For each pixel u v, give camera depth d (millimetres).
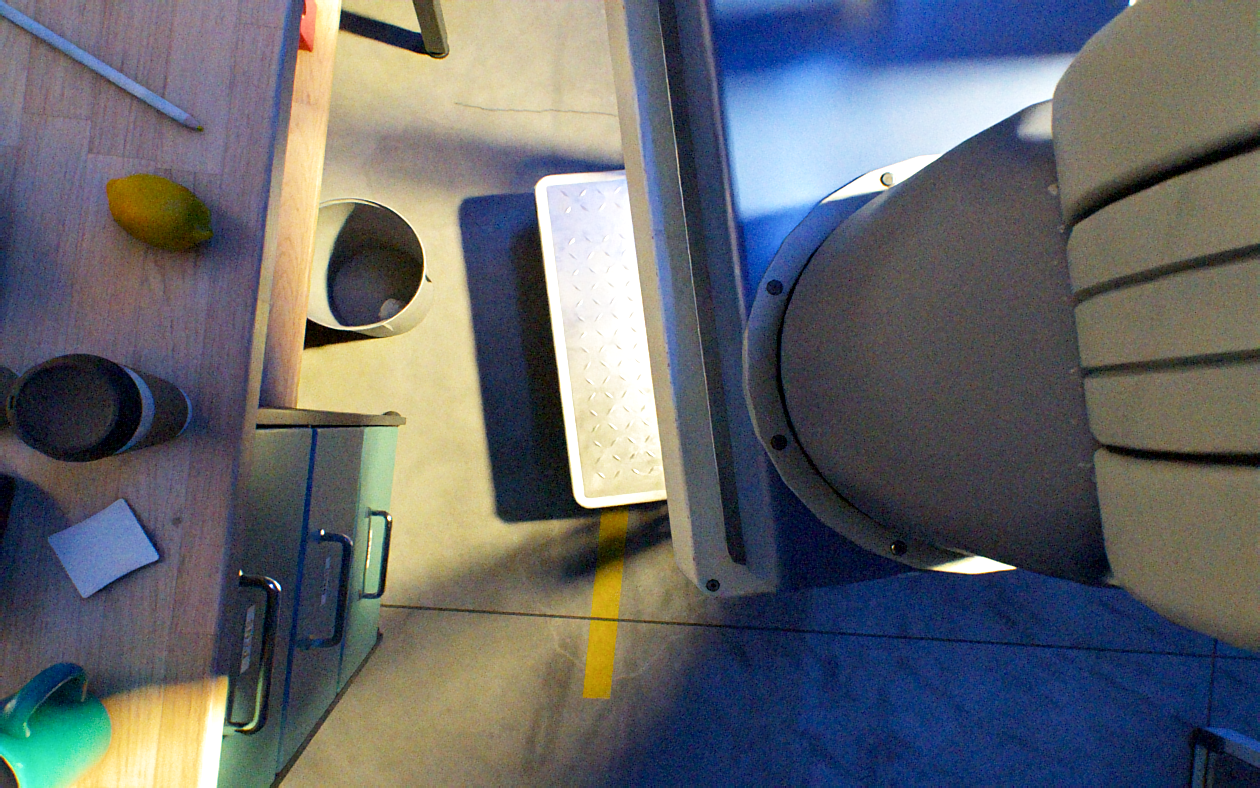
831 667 1470
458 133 1417
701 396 303
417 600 1400
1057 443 179
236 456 529
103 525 514
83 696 499
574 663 1425
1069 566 187
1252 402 106
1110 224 127
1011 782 1501
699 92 280
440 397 1408
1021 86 275
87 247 521
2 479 501
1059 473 179
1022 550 190
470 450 1412
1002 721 1501
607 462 1252
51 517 517
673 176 303
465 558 1409
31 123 518
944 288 197
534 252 1427
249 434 544
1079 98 131
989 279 187
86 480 519
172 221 484
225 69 531
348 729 1386
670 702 1441
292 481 745
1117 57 120
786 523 265
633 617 1436
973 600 1498
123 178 488
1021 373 184
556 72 1435
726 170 266
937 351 200
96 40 523
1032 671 1508
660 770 1438
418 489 1402
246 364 530
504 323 1420
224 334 529
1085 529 179
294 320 1114
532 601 1419
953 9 273
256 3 533
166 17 527
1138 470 128
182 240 495
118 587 520
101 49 523
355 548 1055
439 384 1408
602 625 1430
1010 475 188
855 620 1476
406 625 1398
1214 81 106
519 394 1422
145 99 519
